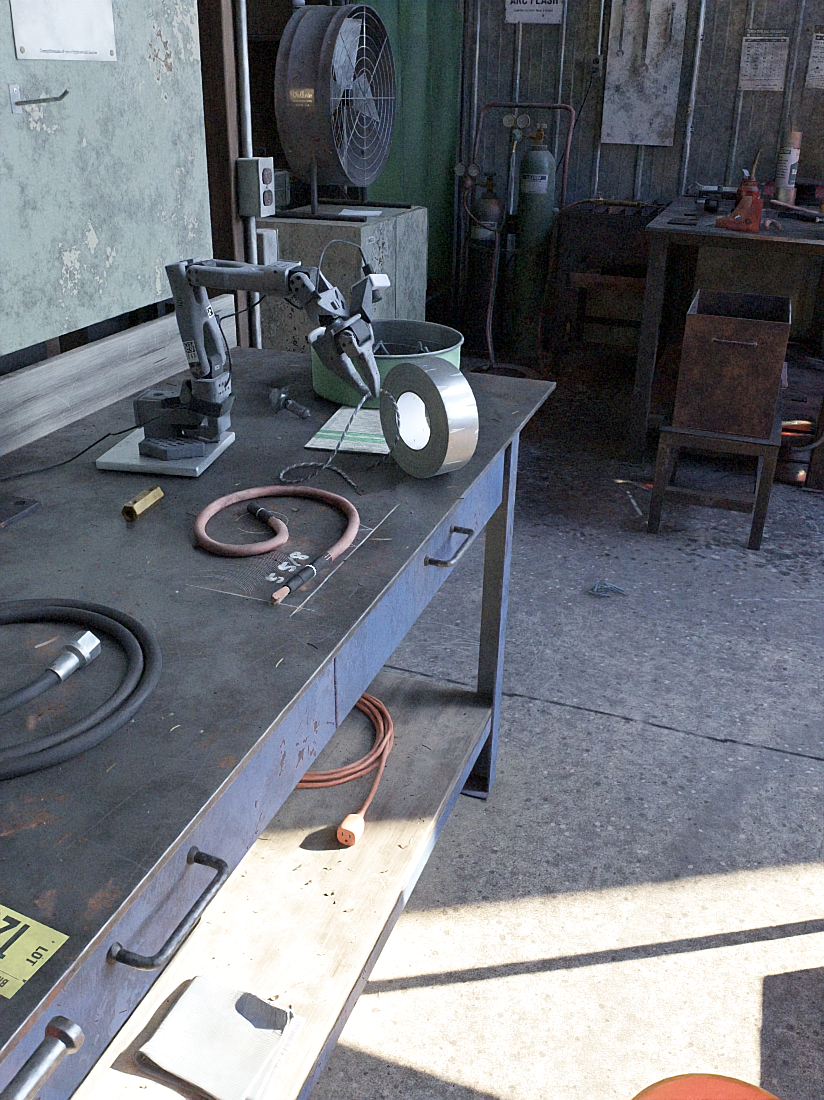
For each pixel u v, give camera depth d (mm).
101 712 748
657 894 1717
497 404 1519
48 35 1248
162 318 1601
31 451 1304
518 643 2493
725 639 2522
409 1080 1382
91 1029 683
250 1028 1207
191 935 1295
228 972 1294
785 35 4381
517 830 1866
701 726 2177
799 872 1766
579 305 5212
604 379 4735
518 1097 1359
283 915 1388
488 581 1799
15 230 1263
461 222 5240
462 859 1794
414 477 1235
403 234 3454
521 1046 1436
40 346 1590
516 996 1518
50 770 702
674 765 2050
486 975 1555
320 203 3667
